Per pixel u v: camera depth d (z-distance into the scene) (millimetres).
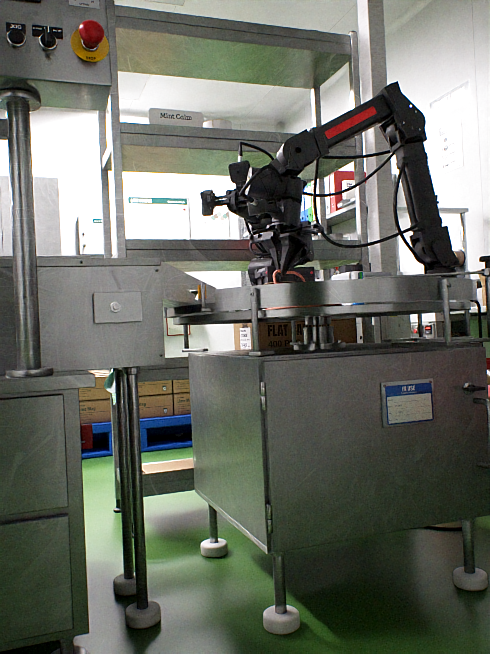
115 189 1733
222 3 4063
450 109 3928
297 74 2133
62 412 1003
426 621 1156
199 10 4136
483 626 1127
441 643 1074
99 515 1954
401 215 4476
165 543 1659
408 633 1114
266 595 1302
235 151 1867
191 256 1806
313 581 1362
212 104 5834
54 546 993
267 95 5679
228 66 2042
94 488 2312
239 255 1855
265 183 1247
